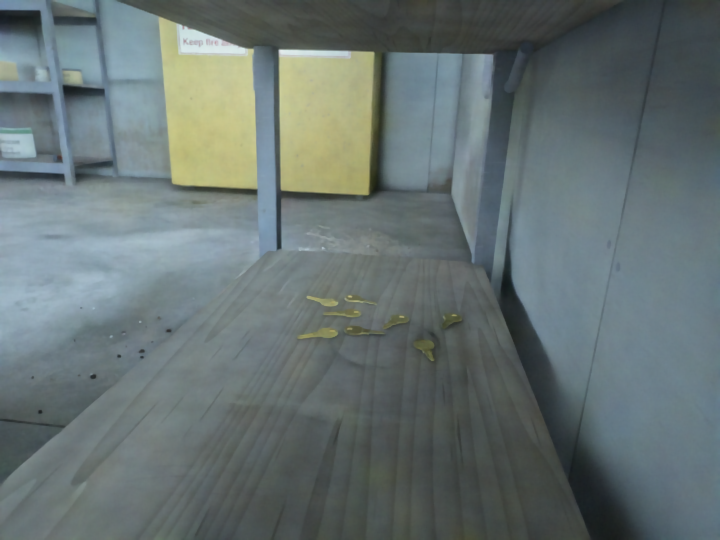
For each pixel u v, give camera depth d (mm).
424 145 2937
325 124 2522
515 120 1052
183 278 1347
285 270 925
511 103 905
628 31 486
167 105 2594
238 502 375
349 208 2420
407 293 828
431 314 744
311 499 381
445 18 613
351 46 901
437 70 2804
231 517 361
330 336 653
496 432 470
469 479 408
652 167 416
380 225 2074
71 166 2792
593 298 529
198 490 386
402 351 624
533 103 889
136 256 1529
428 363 596
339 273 919
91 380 834
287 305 759
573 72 659
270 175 1002
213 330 664
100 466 408
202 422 469
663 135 401
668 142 392
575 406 560
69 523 351
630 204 453
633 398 420
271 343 633
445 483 402
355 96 2462
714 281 319
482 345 649
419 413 496
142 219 2029
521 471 419
